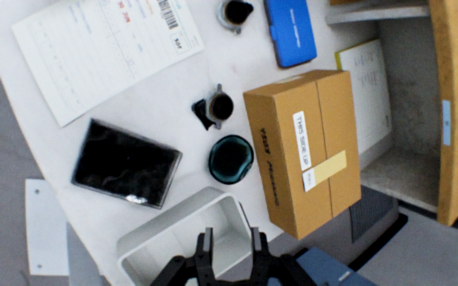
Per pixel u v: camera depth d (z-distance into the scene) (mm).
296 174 443
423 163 590
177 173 436
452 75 343
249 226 449
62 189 358
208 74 427
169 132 417
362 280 1499
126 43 361
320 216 492
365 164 652
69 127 348
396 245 2317
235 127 467
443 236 2181
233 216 458
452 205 425
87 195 377
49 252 1163
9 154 1020
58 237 1175
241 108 465
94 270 902
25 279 1128
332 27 522
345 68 541
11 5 275
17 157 1040
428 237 2248
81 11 323
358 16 445
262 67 468
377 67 589
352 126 484
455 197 422
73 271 860
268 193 508
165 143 418
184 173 441
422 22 485
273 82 479
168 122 413
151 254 438
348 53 538
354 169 511
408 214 2456
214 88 436
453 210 431
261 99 421
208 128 441
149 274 443
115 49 356
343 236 2178
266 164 477
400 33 541
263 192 521
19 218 1082
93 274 878
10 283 1090
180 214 408
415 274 1983
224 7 392
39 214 1116
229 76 443
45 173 344
